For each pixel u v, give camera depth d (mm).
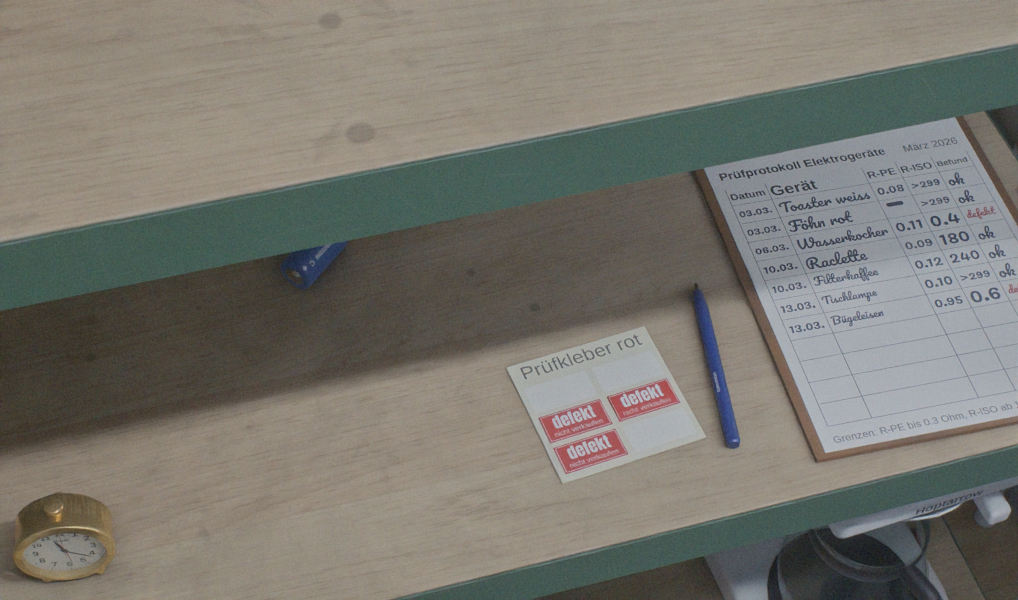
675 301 1166
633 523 1049
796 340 1139
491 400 1109
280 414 1100
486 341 1141
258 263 1184
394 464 1076
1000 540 1856
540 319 1154
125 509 1051
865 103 777
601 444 1085
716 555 1451
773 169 1243
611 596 1467
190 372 1121
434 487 1065
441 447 1085
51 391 1109
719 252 1196
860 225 1208
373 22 780
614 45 772
